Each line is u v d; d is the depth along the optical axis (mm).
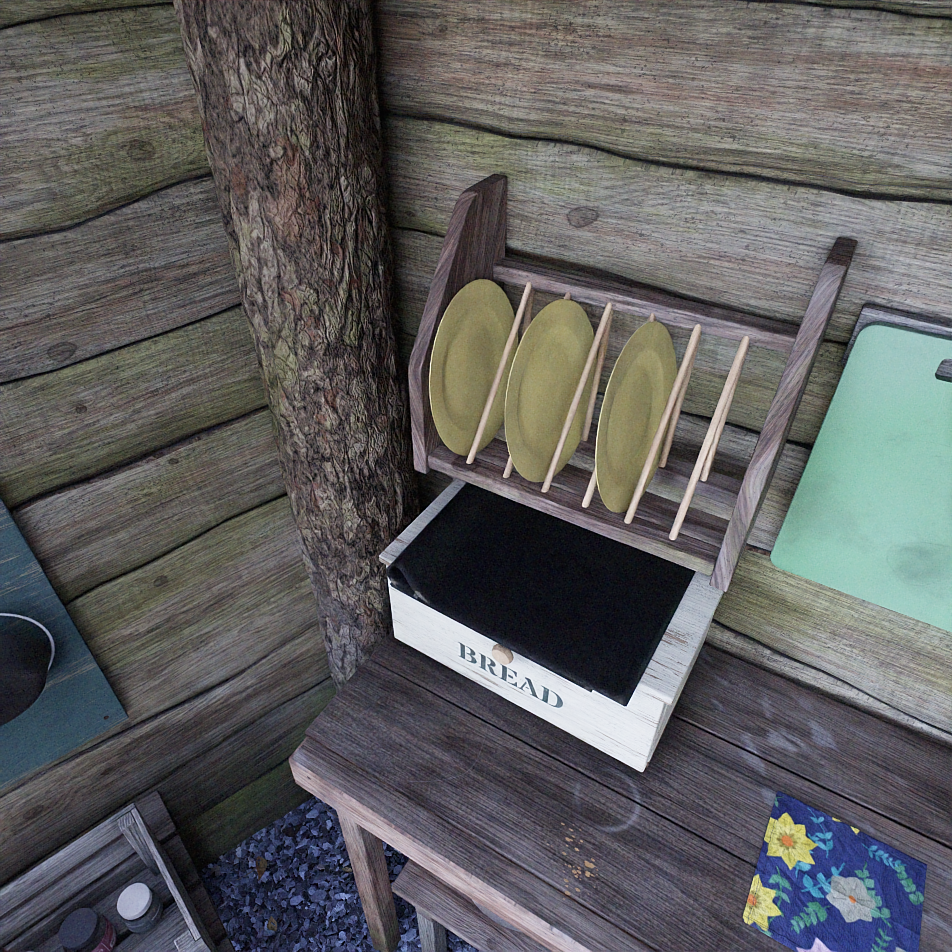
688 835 909
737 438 913
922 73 613
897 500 795
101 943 1129
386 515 1104
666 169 776
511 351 971
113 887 1233
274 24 674
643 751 908
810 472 831
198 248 935
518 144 843
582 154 810
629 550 993
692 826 918
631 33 712
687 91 712
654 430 880
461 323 862
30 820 1257
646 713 860
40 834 1289
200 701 1392
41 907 1135
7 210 780
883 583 858
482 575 956
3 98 730
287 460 1043
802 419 846
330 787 960
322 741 1009
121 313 913
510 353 970
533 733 1018
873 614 951
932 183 658
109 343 925
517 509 1056
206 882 1690
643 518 874
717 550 789
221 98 722
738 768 978
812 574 903
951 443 733
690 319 803
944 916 838
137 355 964
